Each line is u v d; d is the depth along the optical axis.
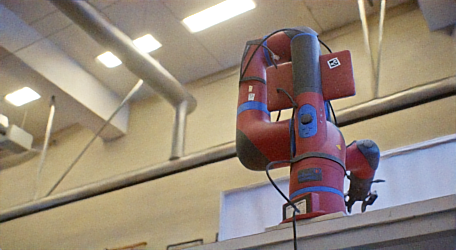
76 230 9.796
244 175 8.372
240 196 3.016
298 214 1.300
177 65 9.659
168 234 8.620
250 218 2.918
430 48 7.686
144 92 10.354
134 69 7.776
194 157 7.797
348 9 8.435
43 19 8.750
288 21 8.681
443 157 2.520
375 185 2.629
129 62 7.648
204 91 9.736
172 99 8.373
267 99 1.618
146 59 7.794
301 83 1.531
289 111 8.496
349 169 1.805
